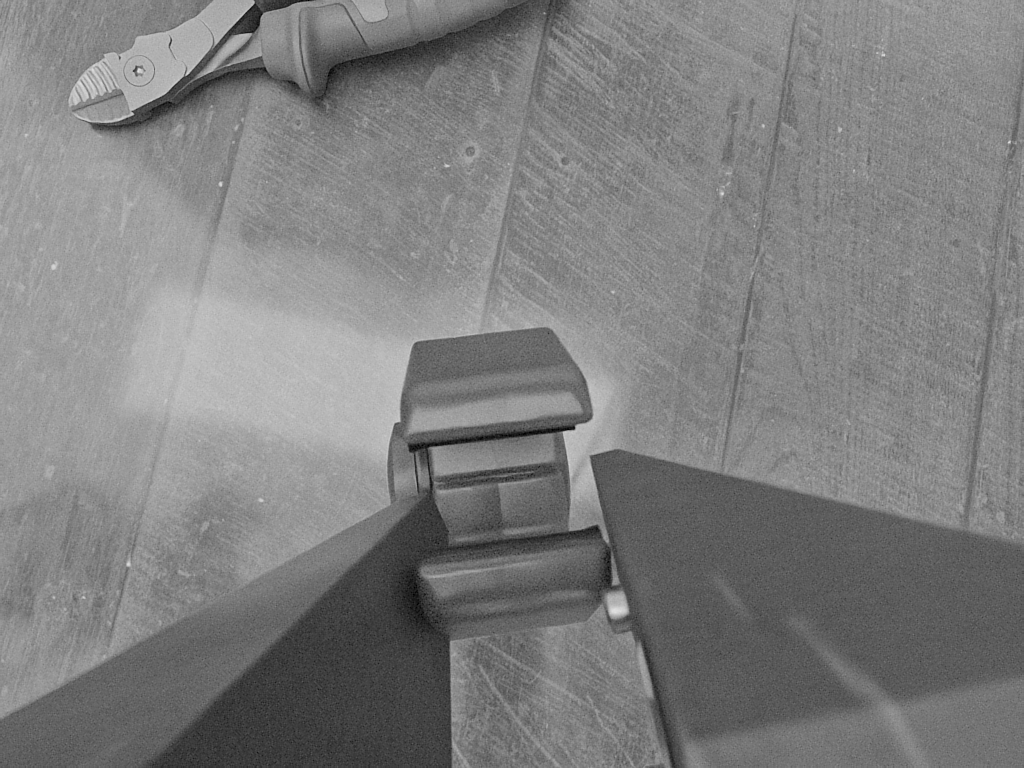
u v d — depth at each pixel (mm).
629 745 233
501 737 231
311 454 237
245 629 59
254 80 248
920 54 263
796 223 254
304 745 54
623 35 257
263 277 242
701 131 255
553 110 253
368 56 251
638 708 234
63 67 245
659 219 251
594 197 251
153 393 236
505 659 234
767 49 260
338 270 243
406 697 81
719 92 257
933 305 254
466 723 231
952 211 257
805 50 261
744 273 251
